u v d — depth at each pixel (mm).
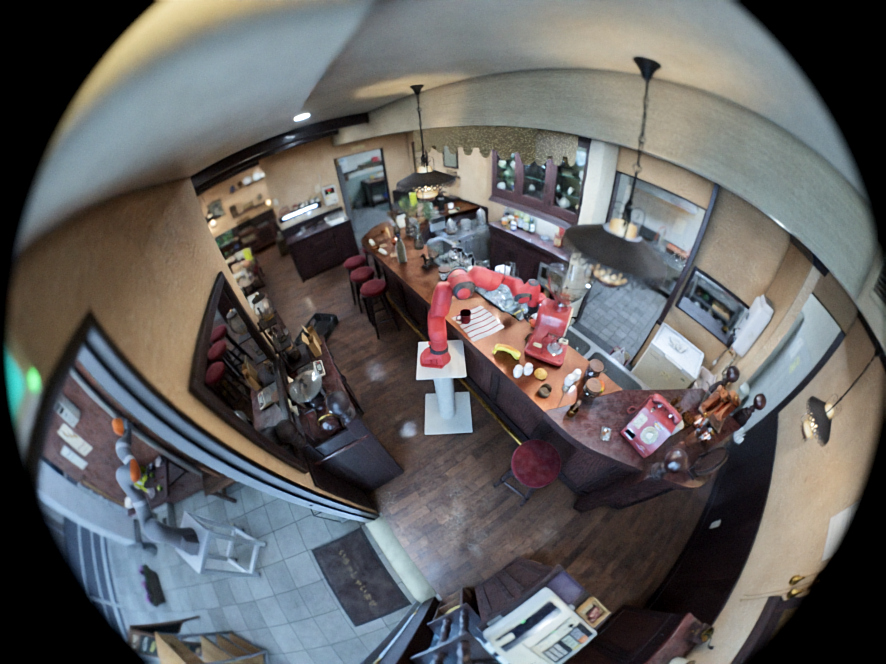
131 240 290
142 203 328
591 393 1328
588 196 1866
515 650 389
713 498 1226
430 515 1765
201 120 215
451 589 1305
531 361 1546
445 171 3862
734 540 572
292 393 1051
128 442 653
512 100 892
